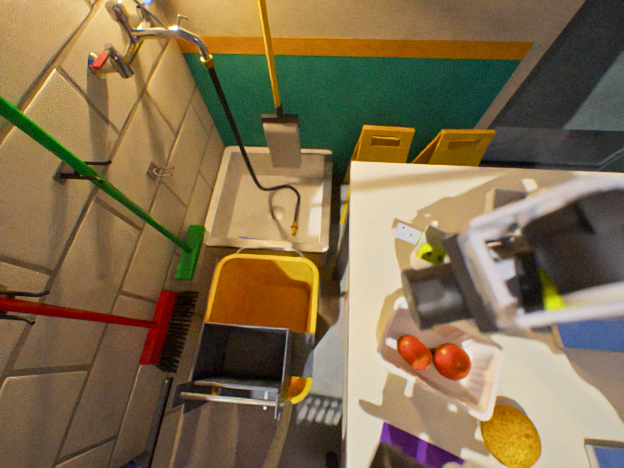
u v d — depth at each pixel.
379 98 1.116
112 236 0.721
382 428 0.377
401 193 0.540
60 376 0.596
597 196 0.139
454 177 0.553
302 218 1.473
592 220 0.138
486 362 0.386
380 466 0.166
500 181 0.547
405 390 0.397
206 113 1.224
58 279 0.579
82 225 0.629
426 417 0.382
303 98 1.144
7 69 0.466
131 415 0.835
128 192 0.769
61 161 0.568
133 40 0.663
